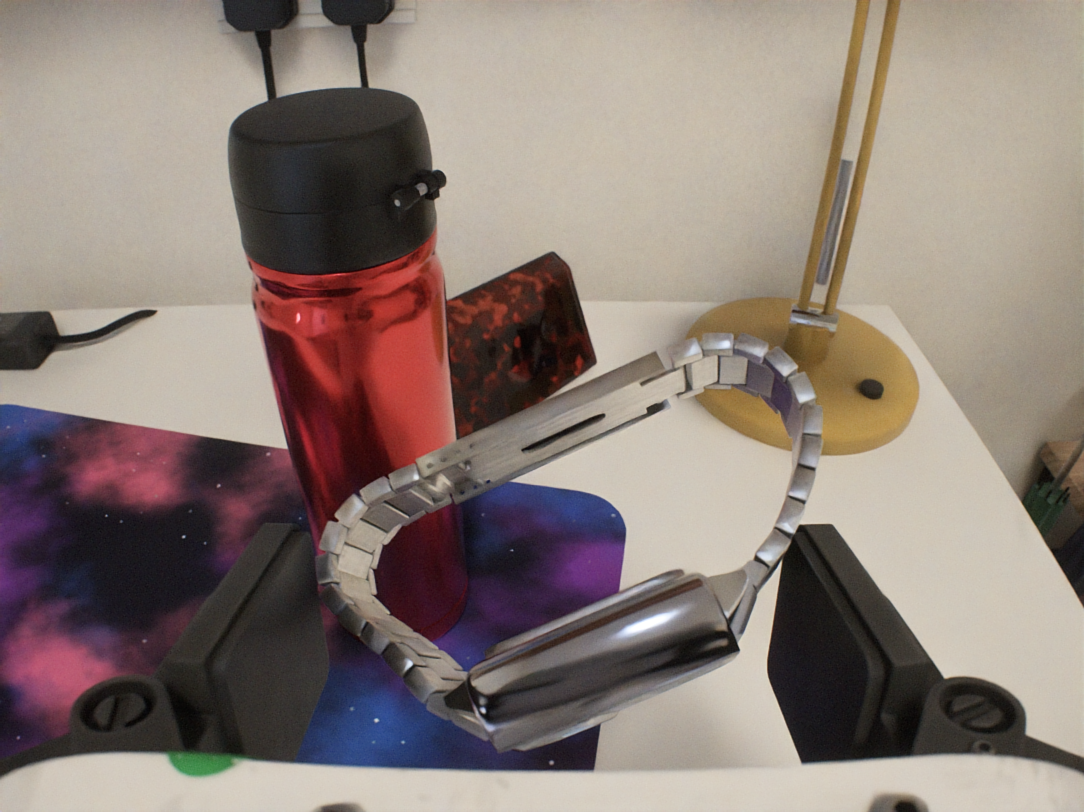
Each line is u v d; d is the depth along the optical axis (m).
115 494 0.420
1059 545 0.901
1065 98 0.536
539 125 0.559
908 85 0.537
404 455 0.272
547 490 0.431
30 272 0.620
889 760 0.054
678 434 0.477
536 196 0.596
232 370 0.526
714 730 0.319
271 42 0.512
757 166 0.581
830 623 0.099
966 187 0.590
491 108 0.550
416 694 0.107
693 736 0.317
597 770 0.304
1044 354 0.702
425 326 0.250
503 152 0.572
